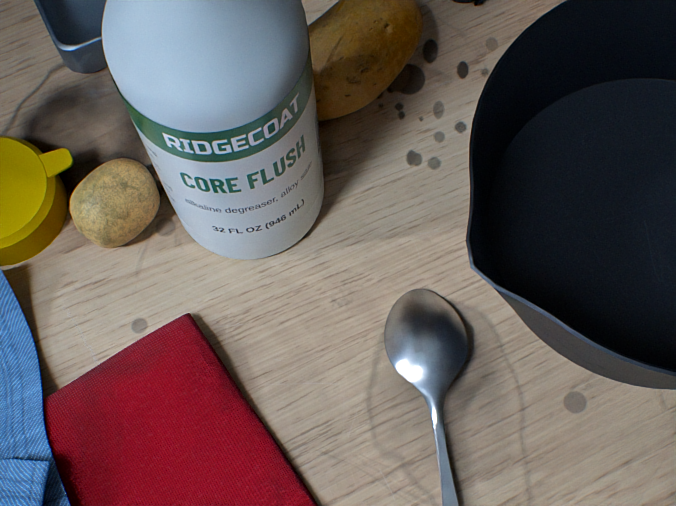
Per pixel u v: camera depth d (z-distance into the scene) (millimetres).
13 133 555
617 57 535
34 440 471
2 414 485
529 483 479
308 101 420
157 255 527
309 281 519
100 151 550
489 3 577
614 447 484
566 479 479
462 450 485
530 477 480
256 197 449
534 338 504
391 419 492
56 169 518
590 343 424
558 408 491
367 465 484
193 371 486
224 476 477
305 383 499
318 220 531
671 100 546
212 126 383
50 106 560
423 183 537
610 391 494
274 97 384
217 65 361
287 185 455
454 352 483
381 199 534
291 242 516
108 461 478
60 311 517
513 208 526
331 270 521
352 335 508
